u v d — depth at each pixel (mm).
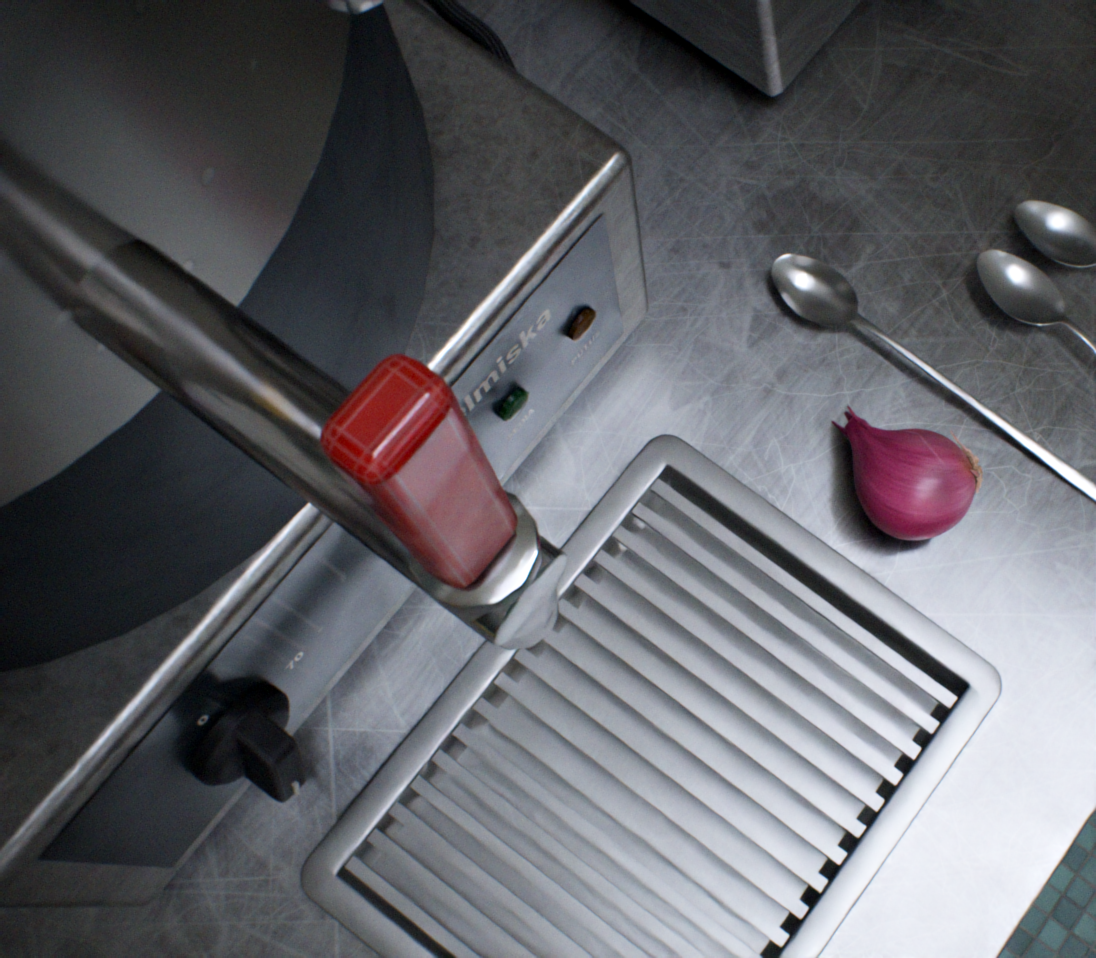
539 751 511
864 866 505
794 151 606
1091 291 594
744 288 588
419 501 193
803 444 570
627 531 535
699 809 525
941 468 528
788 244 594
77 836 406
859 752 516
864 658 543
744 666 523
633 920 514
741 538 553
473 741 511
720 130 607
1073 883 1358
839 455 570
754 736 534
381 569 484
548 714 515
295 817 523
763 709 537
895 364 581
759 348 581
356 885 507
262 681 454
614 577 548
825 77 617
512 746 529
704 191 599
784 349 581
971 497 537
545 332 477
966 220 601
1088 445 575
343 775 527
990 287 585
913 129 611
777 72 586
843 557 536
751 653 542
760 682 521
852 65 619
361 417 178
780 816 508
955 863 528
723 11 565
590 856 519
